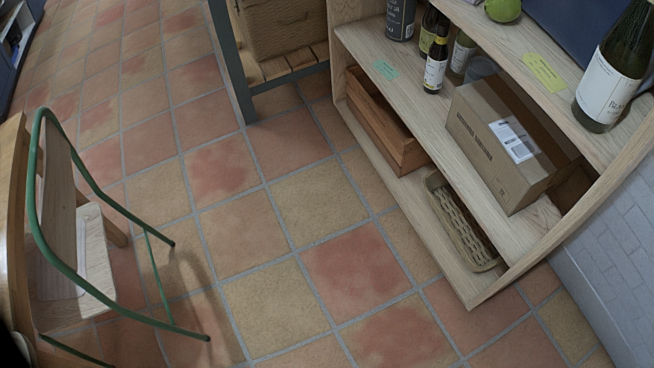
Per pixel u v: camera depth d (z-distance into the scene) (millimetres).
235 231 1276
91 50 1987
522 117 809
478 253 1140
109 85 1759
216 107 1642
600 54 399
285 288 1154
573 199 841
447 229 1160
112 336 963
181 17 2129
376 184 1406
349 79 1385
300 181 1412
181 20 2107
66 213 531
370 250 1245
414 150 1228
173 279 1142
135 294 1085
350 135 1546
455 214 1231
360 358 1011
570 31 533
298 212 1331
